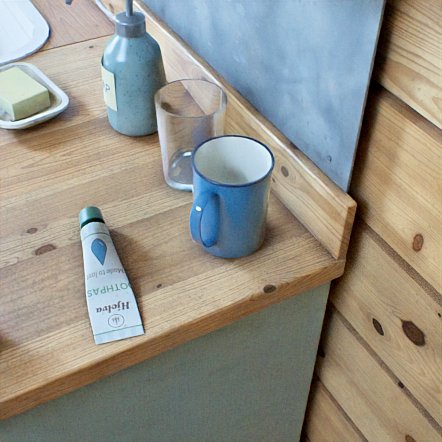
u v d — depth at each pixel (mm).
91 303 599
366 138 592
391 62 532
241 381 735
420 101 517
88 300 601
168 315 597
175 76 850
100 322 586
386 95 559
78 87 868
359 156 610
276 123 683
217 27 728
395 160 567
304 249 659
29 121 777
